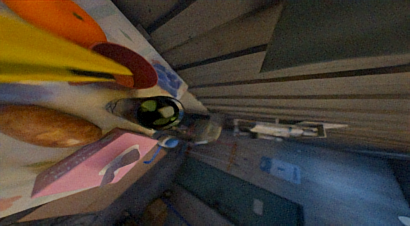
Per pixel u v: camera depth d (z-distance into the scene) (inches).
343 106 12.23
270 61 5.29
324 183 43.56
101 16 5.31
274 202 46.64
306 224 39.03
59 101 4.78
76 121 4.56
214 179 62.50
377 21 2.91
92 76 2.66
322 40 3.78
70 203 25.20
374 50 3.57
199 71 11.08
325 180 43.97
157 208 52.70
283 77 9.62
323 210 39.47
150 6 6.26
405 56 5.80
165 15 6.58
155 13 6.60
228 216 49.68
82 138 4.59
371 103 9.78
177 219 56.38
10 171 4.13
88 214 29.56
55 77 2.00
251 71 9.90
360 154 44.61
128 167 6.79
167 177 64.14
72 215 26.31
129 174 38.41
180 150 70.83
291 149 55.58
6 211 4.27
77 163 4.64
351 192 39.49
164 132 50.83
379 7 2.55
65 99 4.93
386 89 8.35
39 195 3.75
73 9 3.69
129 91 7.45
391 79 6.87
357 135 21.80
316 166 47.70
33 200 4.82
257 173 54.95
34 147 4.49
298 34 3.66
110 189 33.32
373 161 42.02
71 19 3.65
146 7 6.37
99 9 5.19
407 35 3.06
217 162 67.11
